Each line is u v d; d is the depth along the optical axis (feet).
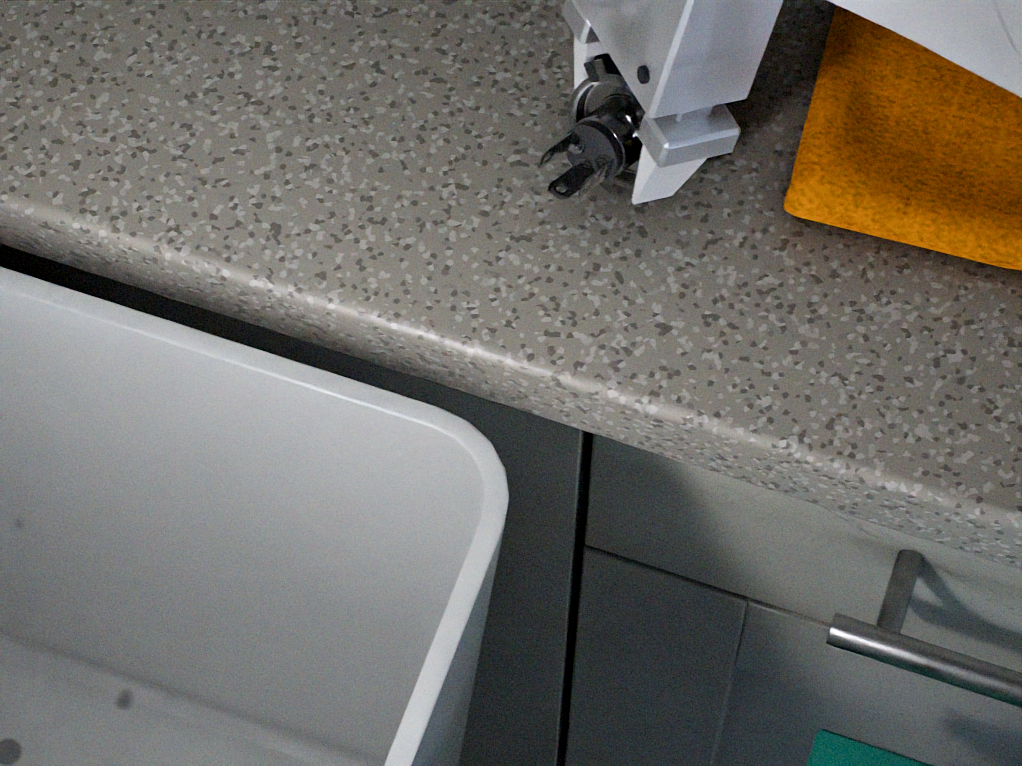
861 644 3.426
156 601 3.852
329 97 3.311
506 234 3.229
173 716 4.100
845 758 3.546
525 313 3.182
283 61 3.334
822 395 3.139
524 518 3.792
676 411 3.130
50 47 3.338
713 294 3.197
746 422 3.122
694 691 4.105
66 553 3.821
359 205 3.244
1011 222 3.181
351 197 3.249
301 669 3.876
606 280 3.203
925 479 3.093
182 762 4.068
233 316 3.284
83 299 3.256
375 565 3.531
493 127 3.295
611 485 3.615
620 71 3.061
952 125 3.251
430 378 3.248
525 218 3.239
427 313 3.180
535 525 3.799
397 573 3.529
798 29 3.366
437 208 3.244
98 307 3.252
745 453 3.141
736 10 2.942
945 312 3.190
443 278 3.201
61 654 4.123
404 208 3.243
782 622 3.797
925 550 3.471
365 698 3.883
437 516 3.358
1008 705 3.778
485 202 3.248
